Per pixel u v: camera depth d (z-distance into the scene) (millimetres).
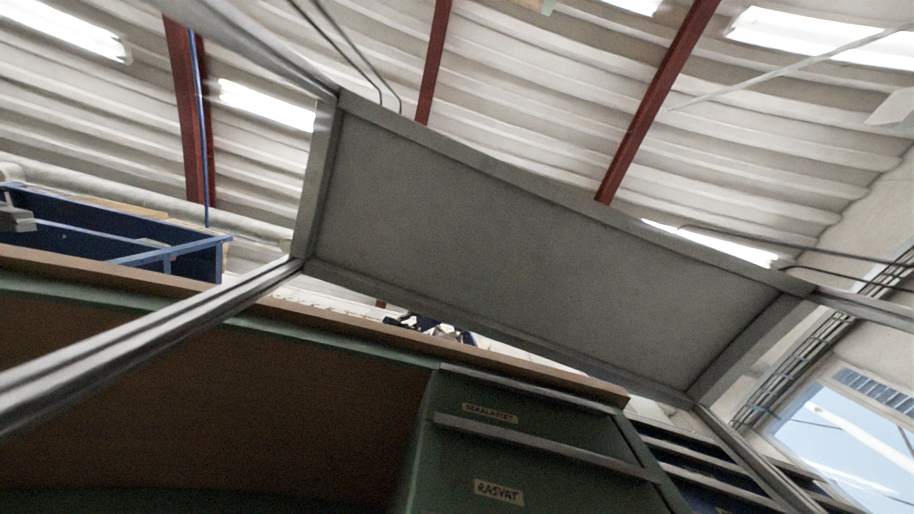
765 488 637
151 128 3126
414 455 553
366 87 2952
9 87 3062
